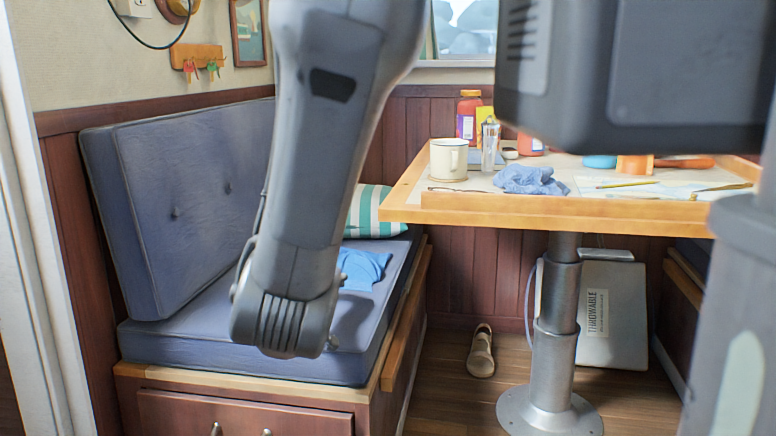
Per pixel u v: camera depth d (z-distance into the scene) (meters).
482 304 1.933
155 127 1.050
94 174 0.969
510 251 1.854
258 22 1.674
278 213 0.451
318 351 0.518
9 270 0.854
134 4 1.053
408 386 1.535
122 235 0.995
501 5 0.401
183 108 1.284
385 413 1.176
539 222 0.894
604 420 1.475
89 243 1.005
